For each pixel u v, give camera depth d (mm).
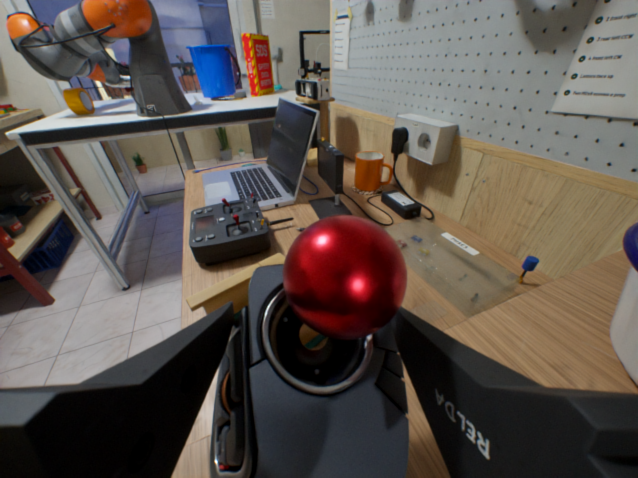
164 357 77
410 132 592
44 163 1043
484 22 433
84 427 51
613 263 287
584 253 385
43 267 1676
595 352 205
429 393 89
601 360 199
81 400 51
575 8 331
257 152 2480
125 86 1594
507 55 414
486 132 476
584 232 379
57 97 1764
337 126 1005
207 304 344
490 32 428
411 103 627
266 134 2413
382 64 686
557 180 393
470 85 482
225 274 473
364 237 76
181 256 1721
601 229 360
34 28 979
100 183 2123
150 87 1040
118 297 1437
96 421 54
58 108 1792
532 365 198
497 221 498
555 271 427
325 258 73
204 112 1155
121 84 1545
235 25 1919
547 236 425
